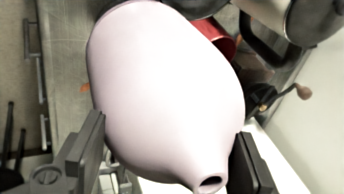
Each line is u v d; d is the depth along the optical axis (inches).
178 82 5.19
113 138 5.64
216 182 5.20
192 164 4.85
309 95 21.55
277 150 27.97
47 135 72.75
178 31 6.28
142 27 6.52
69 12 18.93
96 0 19.02
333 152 23.98
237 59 25.00
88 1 18.88
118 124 5.43
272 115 30.43
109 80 5.80
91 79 6.95
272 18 15.29
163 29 6.30
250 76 24.68
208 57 5.73
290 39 15.22
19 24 51.69
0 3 48.26
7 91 60.13
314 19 14.45
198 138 5.00
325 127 24.46
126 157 5.64
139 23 6.74
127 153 5.54
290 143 28.25
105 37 7.11
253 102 26.00
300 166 27.37
